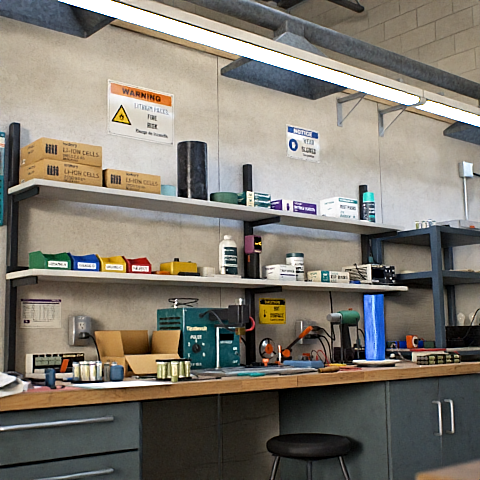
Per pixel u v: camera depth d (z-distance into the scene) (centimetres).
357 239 416.3
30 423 208.3
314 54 343.6
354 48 391.6
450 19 696.5
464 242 439.5
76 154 277.6
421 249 453.6
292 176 388.4
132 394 226.8
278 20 356.3
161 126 337.1
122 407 227.7
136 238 322.3
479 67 668.8
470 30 678.8
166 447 320.5
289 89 381.1
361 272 384.6
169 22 291.3
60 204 300.6
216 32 306.7
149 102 334.2
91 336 288.8
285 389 355.4
